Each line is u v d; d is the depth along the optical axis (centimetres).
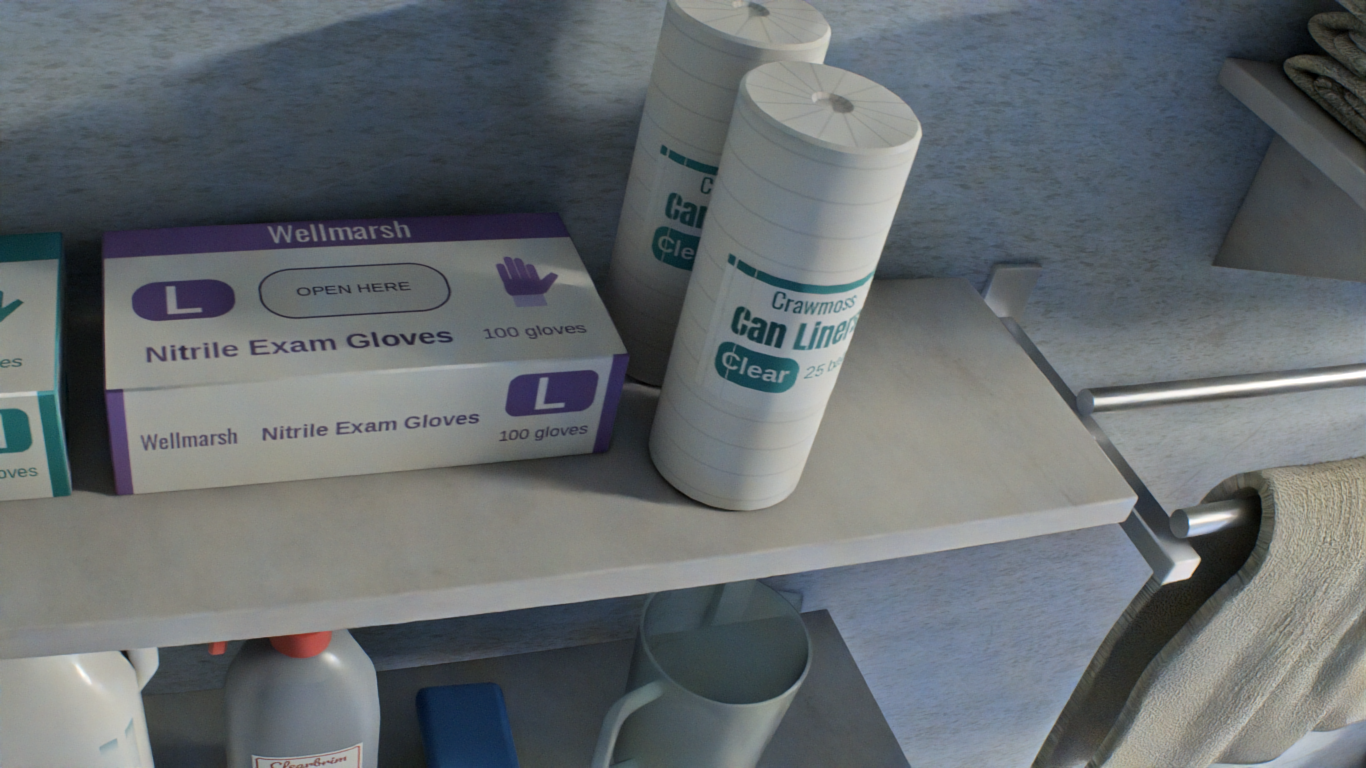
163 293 56.1
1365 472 77.4
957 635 117.0
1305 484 74.5
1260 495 73.7
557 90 65.9
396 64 61.8
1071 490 68.3
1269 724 95.1
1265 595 76.5
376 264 60.9
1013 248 85.1
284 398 54.1
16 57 54.2
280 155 62.8
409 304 59.1
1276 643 81.6
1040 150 80.0
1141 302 93.8
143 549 52.5
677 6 57.3
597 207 71.7
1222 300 97.3
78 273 62.9
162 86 58.0
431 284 60.6
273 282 58.3
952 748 133.3
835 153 49.6
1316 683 93.5
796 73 54.0
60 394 51.9
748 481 60.6
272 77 59.9
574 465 62.2
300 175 63.9
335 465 57.7
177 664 84.7
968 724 130.7
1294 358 106.9
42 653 49.0
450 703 83.9
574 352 58.8
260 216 64.7
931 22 70.7
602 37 64.7
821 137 49.7
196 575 52.1
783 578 101.2
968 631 117.2
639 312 65.7
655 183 61.5
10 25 53.1
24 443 50.9
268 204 64.4
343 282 59.3
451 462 60.1
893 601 109.1
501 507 59.0
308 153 63.3
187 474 54.9
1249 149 86.7
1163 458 109.5
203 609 50.8
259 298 57.2
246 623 51.8
